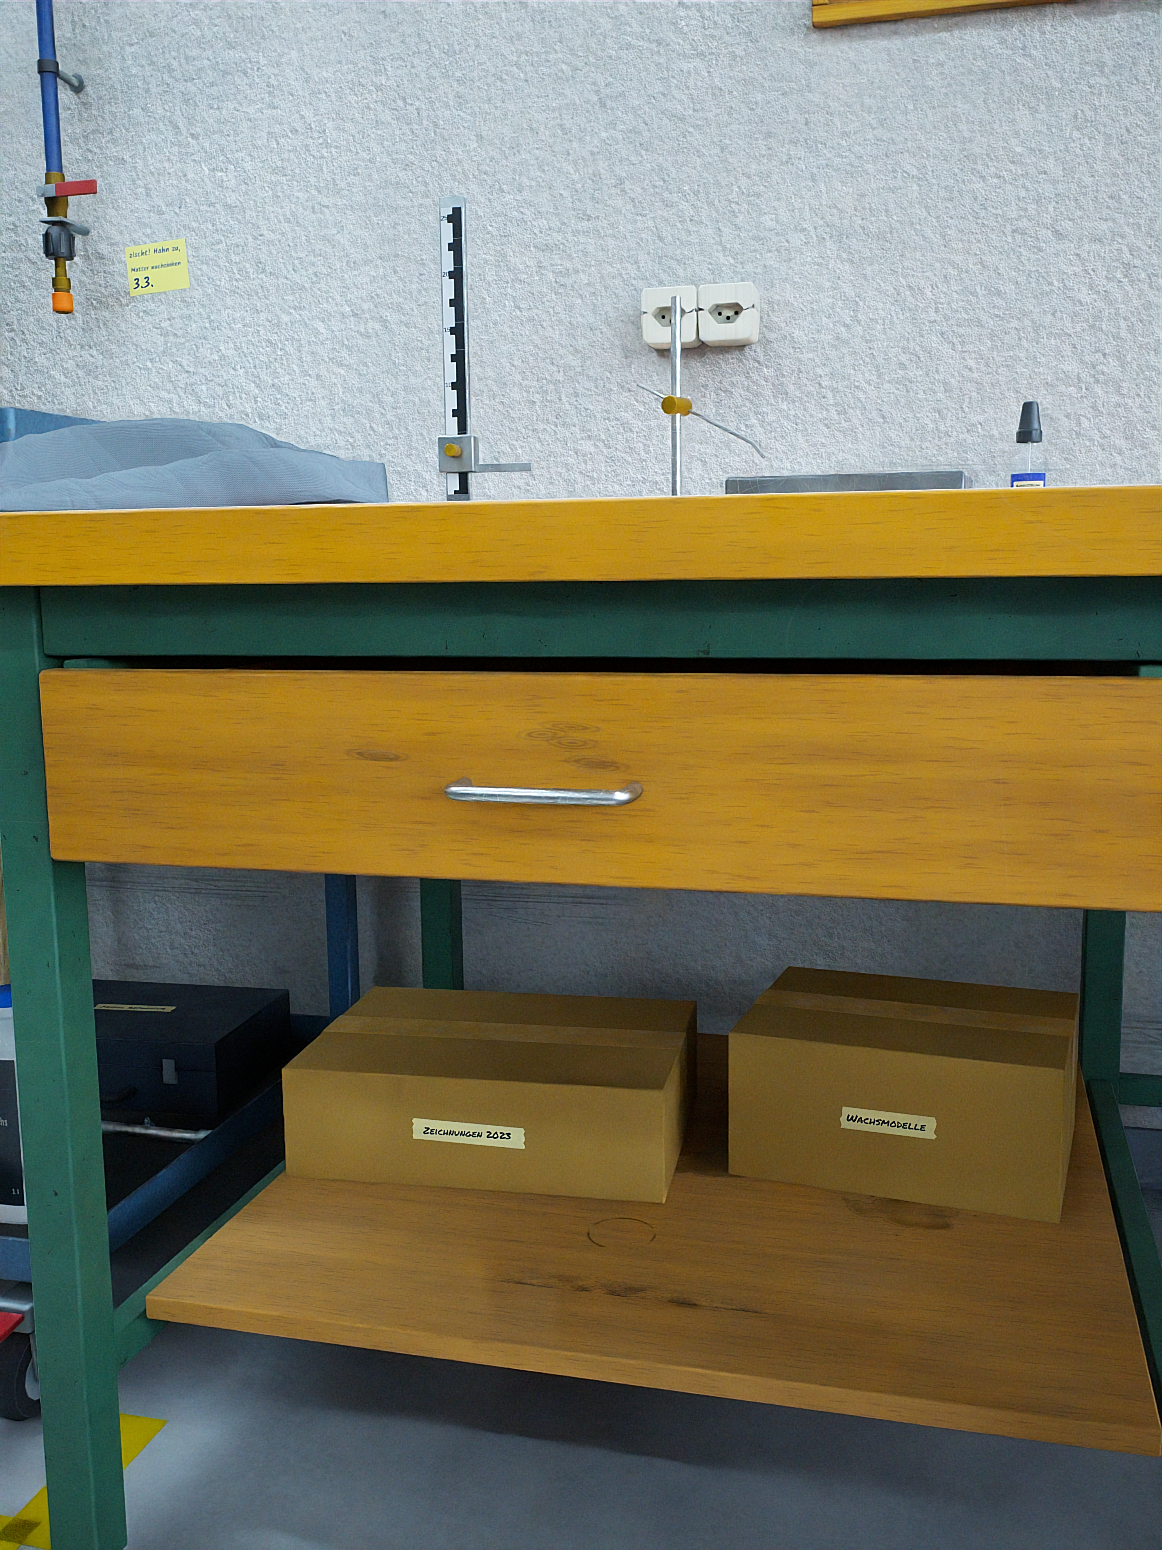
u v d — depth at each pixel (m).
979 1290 1.060
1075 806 0.743
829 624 0.801
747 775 0.785
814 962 1.729
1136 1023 1.643
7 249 1.872
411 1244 1.142
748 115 1.613
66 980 0.967
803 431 1.646
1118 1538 1.071
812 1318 1.024
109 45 1.796
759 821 0.786
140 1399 1.266
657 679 0.791
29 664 0.931
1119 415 1.558
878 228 1.594
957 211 1.571
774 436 1.655
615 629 0.833
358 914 1.877
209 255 1.801
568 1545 1.071
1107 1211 1.184
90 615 0.920
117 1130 1.509
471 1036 1.333
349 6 1.711
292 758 0.853
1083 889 0.747
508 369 1.724
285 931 1.908
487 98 1.685
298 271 1.774
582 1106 1.209
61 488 0.889
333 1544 1.076
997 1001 1.321
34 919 0.957
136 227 1.821
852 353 1.620
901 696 0.757
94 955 1.989
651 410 1.687
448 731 0.826
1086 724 0.736
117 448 1.005
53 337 1.873
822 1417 1.226
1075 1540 1.069
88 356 1.864
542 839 0.820
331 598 0.876
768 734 0.778
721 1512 1.106
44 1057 0.971
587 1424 1.220
